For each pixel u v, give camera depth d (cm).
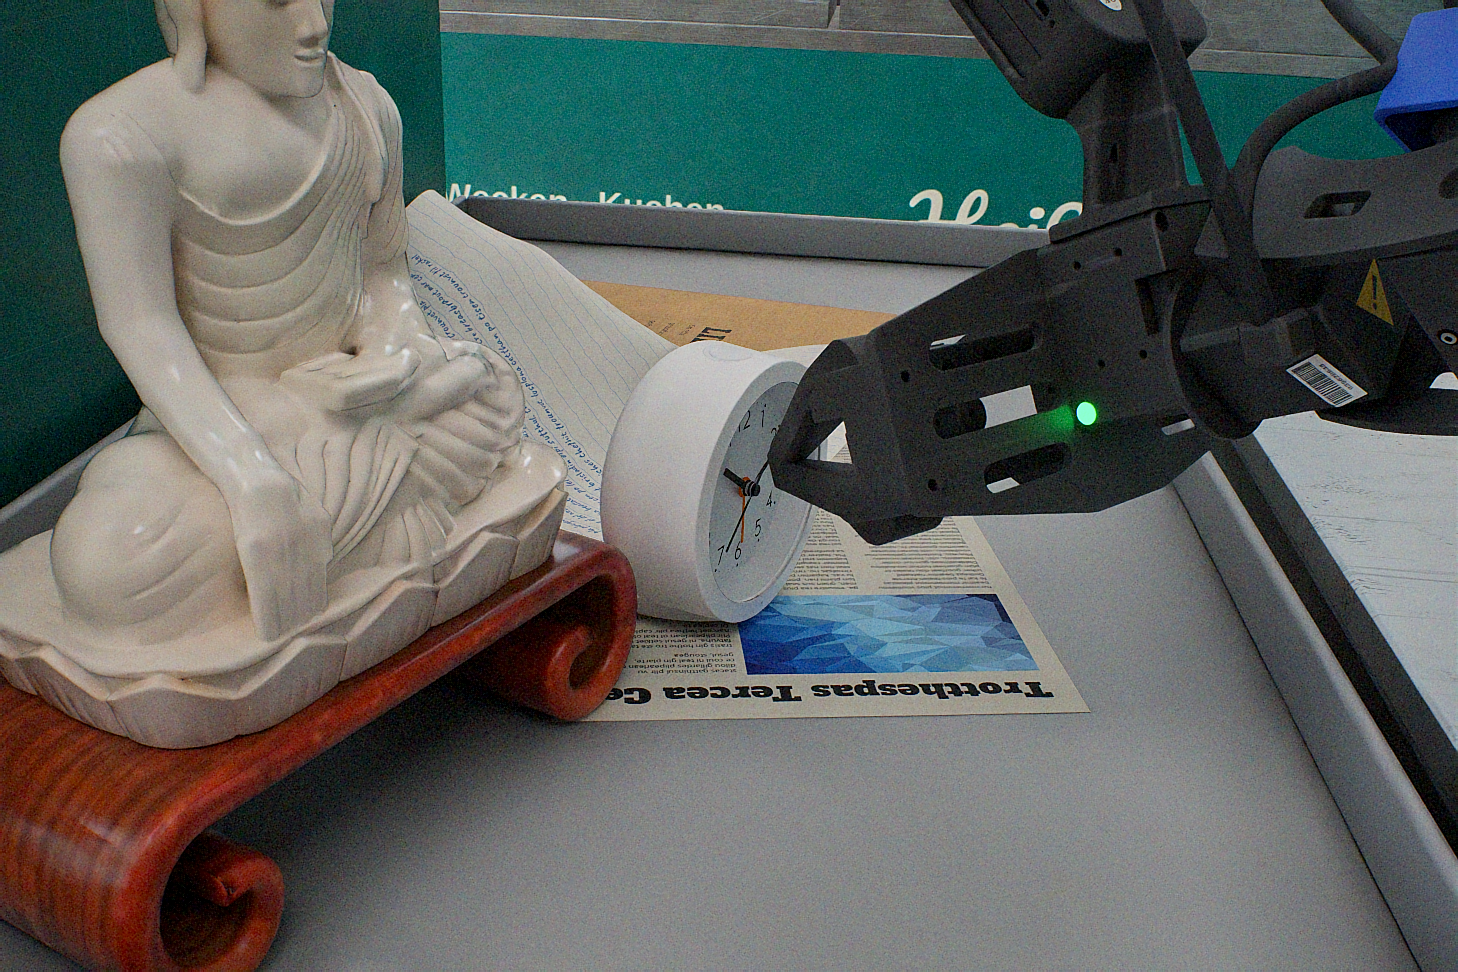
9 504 47.3
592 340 59.5
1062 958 32.9
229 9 29.3
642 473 43.1
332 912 33.4
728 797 38.4
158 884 27.9
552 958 32.3
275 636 29.8
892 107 268.5
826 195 276.2
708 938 33.1
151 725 29.3
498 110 276.0
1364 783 37.0
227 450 29.5
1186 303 31.0
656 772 39.4
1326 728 40.1
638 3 266.6
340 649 31.7
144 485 29.4
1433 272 25.6
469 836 36.4
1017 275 32.9
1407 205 25.9
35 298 50.9
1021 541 55.0
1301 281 28.9
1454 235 24.5
